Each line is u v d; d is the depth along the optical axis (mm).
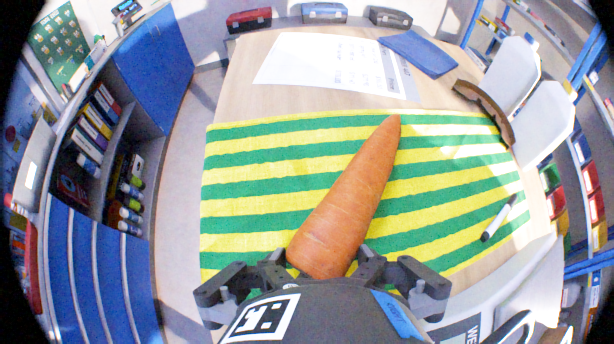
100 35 429
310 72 333
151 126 1103
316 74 330
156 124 1108
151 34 778
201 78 1687
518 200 228
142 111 951
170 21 996
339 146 263
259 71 336
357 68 343
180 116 1459
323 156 257
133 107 845
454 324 105
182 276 913
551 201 537
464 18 1261
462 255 198
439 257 199
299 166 250
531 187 240
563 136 124
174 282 886
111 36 614
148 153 1167
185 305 827
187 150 1304
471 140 279
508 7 583
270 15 1183
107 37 568
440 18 1352
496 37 754
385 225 219
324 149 261
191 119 1438
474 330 91
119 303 417
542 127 177
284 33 408
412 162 256
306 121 281
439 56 387
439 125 289
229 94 310
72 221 275
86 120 475
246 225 216
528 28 508
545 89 143
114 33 635
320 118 284
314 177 244
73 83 364
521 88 216
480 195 235
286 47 375
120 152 1056
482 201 230
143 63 827
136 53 719
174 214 1087
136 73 779
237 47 386
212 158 252
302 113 288
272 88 315
